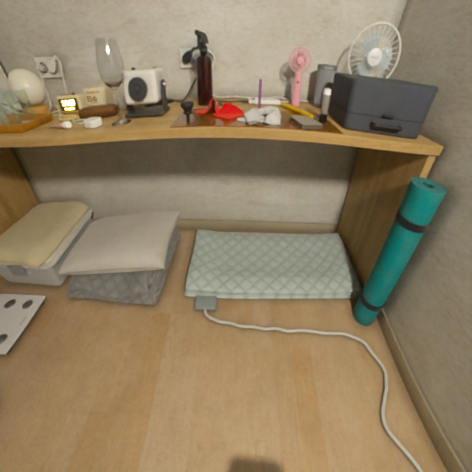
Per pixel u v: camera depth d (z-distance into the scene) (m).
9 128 0.699
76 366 0.830
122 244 1.033
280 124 0.687
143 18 0.868
